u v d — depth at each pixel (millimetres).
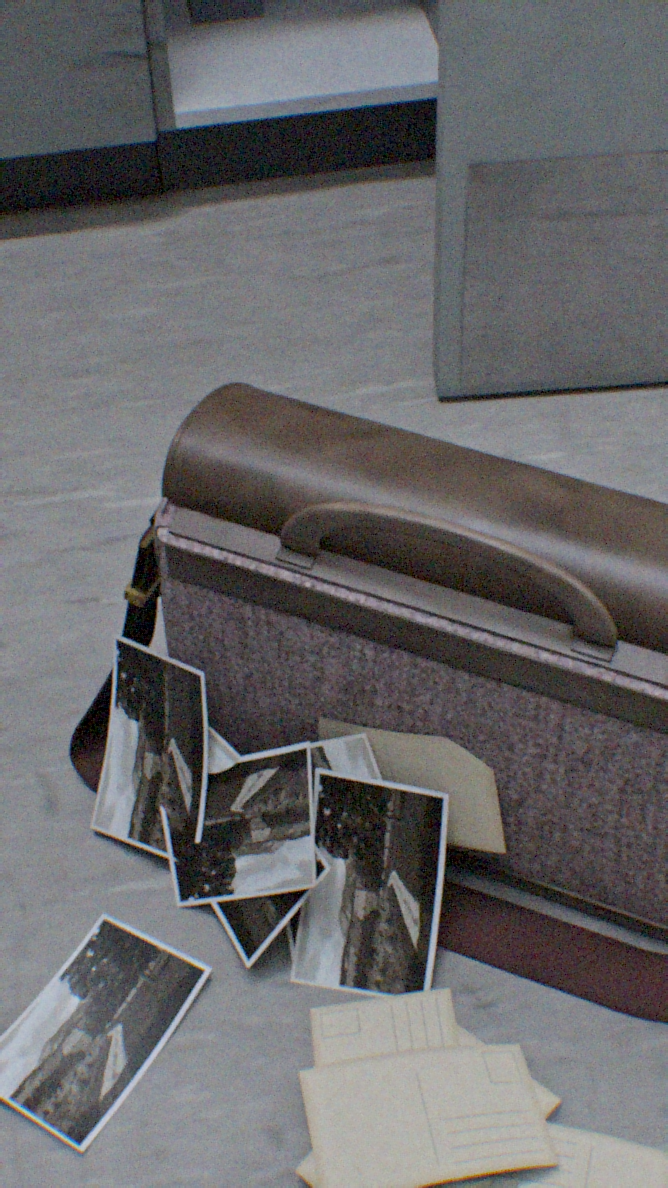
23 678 1315
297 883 1094
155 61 1583
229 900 1147
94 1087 1086
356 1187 1019
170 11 1749
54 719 1287
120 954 1147
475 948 1145
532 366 1491
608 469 1456
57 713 1291
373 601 1032
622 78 1298
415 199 1725
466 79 1288
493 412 1507
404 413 1509
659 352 1490
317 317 1602
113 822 1201
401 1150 1030
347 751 1117
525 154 1339
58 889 1186
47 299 1629
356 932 1131
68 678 1314
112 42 1543
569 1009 1116
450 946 1146
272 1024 1114
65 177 1709
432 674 1048
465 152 1333
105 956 1148
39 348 1580
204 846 1162
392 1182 1017
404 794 1110
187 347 1577
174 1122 1070
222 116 1636
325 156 1745
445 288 1425
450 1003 1110
